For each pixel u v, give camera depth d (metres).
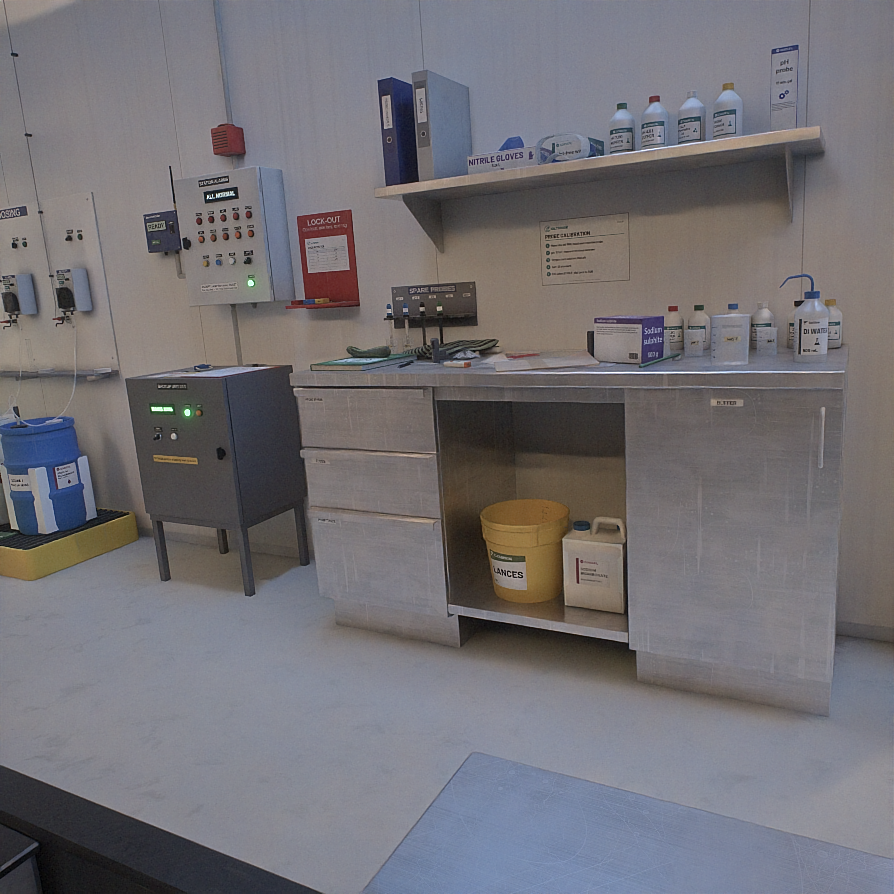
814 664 1.850
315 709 2.126
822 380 1.680
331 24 2.722
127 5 3.141
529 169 2.192
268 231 2.901
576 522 2.253
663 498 1.938
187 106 3.107
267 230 2.896
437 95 2.344
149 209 3.328
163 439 2.972
